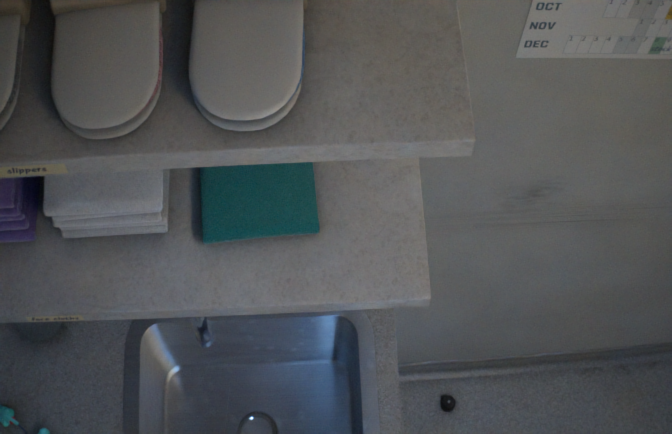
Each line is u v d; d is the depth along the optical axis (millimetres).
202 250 1081
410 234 1094
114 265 1071
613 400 2407
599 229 1705
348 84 773
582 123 1362
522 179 1511
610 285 1970
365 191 1115
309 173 1105
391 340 1503
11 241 1068
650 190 1572
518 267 1843
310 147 750
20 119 755
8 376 1461
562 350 2362
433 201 1563
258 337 1581
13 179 1009
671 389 2419
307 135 753
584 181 1529
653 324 2236
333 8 805
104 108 734
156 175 1007
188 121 756
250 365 1685
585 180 1526
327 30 795
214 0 779
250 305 1055
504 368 2434
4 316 1044
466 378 2428
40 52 783
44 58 780
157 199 997
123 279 1064
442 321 2095
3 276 1061
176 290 1060
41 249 1076
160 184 1004
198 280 1065
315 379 1678
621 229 1711
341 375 1682
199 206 1103
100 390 1457
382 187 1118
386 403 1460
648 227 1711
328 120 759
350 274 1072
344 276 1071
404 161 1133
